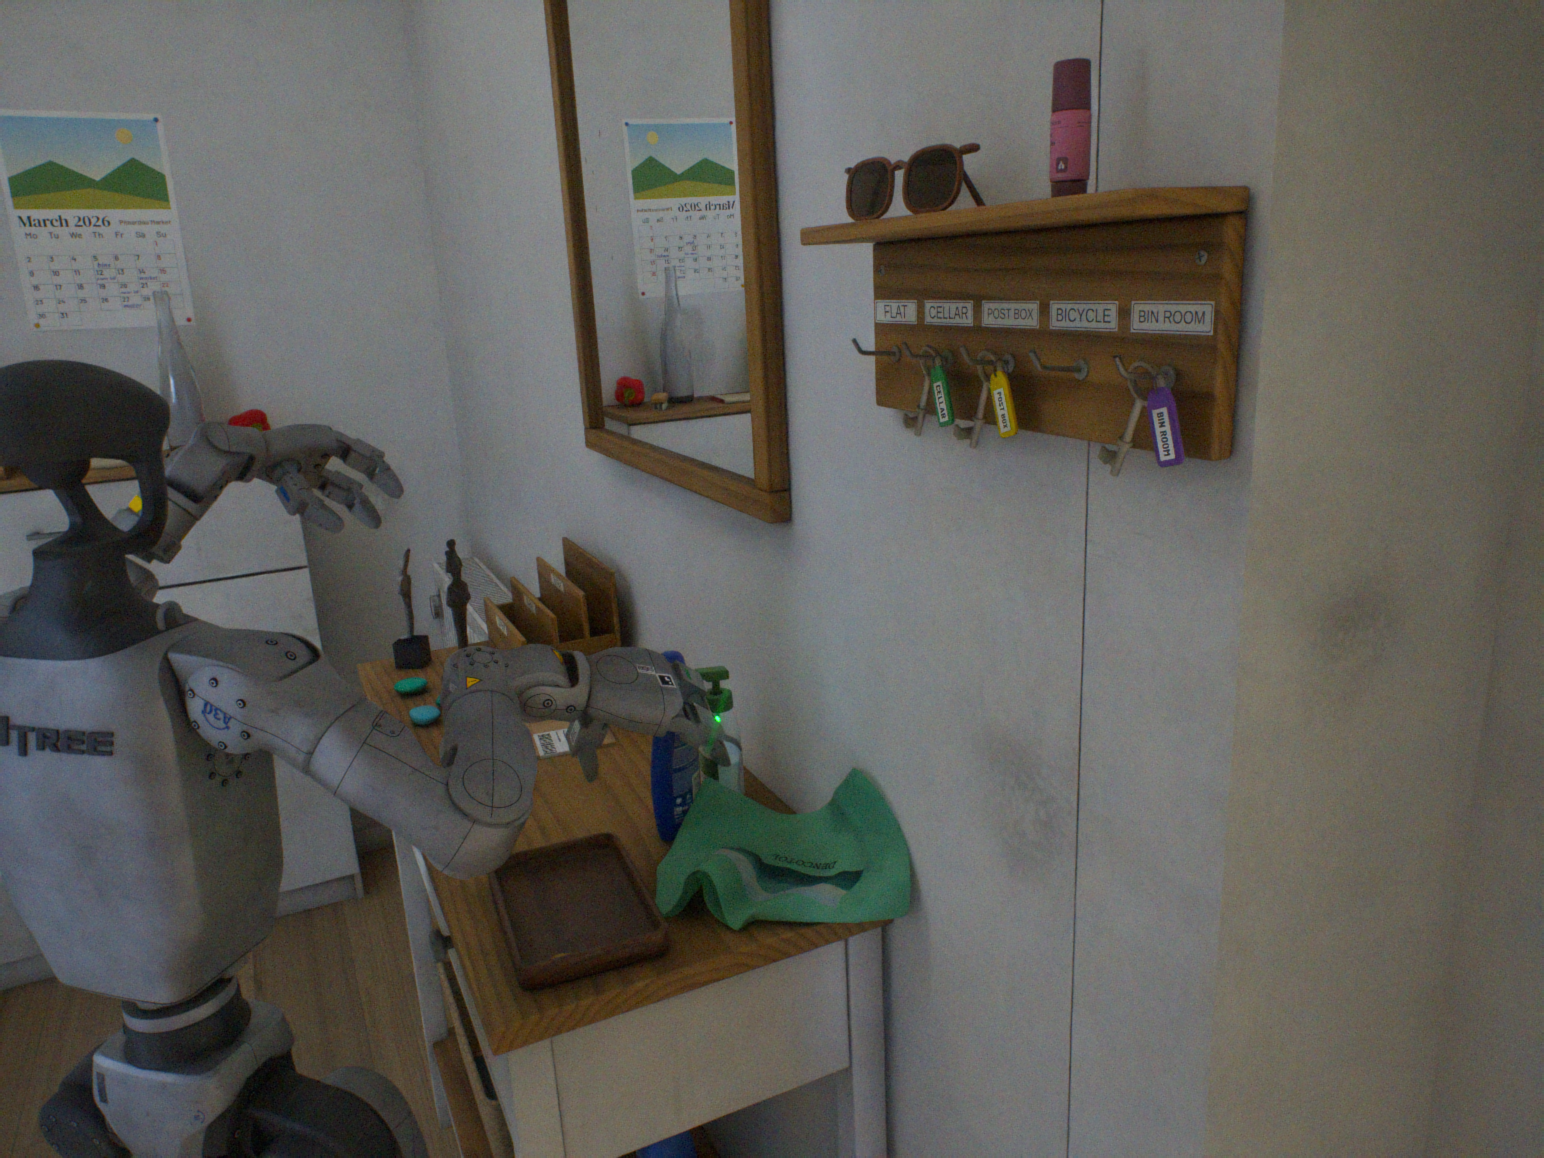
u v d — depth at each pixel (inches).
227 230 92.03
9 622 31.22
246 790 33.34
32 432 28.76
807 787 43.62
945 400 28.40
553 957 35.28
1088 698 27.29
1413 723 25.97
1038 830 30.08
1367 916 26.93
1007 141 26.68
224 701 29.82
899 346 31.31
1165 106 22.19
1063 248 24.61
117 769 30.30
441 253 96.16
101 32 85.38
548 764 50.13
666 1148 53.17
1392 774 26.06
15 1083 78.76
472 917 38.30
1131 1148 28.63
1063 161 22.35
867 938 38.56
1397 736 25.81
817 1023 38.64
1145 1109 27.86
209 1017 35.26
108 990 33.62
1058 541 27.36
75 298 88.43
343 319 97.42
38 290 87.25
